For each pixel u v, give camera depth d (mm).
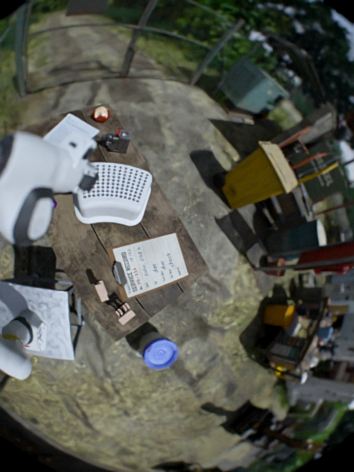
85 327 1108
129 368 1149
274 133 4038
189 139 2122
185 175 1922
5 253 913
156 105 2037
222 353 1596
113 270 609
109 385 1005
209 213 1947
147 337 1231
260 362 1831
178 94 2354
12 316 442
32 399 531
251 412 1393
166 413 1088
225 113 2858
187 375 1350
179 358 1376
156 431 925
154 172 1744
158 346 1114
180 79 2403
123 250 644
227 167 2329
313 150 1754
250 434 935
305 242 1737
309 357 1104
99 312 547
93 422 719
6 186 124
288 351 1397
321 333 1252
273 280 2259
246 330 1821
